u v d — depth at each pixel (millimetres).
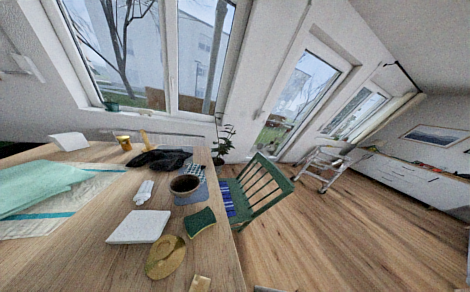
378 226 1245
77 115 850
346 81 1396
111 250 257
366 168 2435
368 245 1007
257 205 1159
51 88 719
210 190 486
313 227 1059
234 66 1019
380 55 1238
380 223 1295
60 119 838
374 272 819
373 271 824
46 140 904
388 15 874
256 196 1274
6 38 555
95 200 349
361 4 841
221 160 1510
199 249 292
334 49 1117
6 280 196
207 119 1287
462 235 1405
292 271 725
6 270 205
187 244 297
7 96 690
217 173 1512
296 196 1422
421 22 870
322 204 1386
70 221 289
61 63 693
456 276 918
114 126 974
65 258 232
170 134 1085
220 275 257
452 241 1273
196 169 594
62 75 704
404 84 1706
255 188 1398
